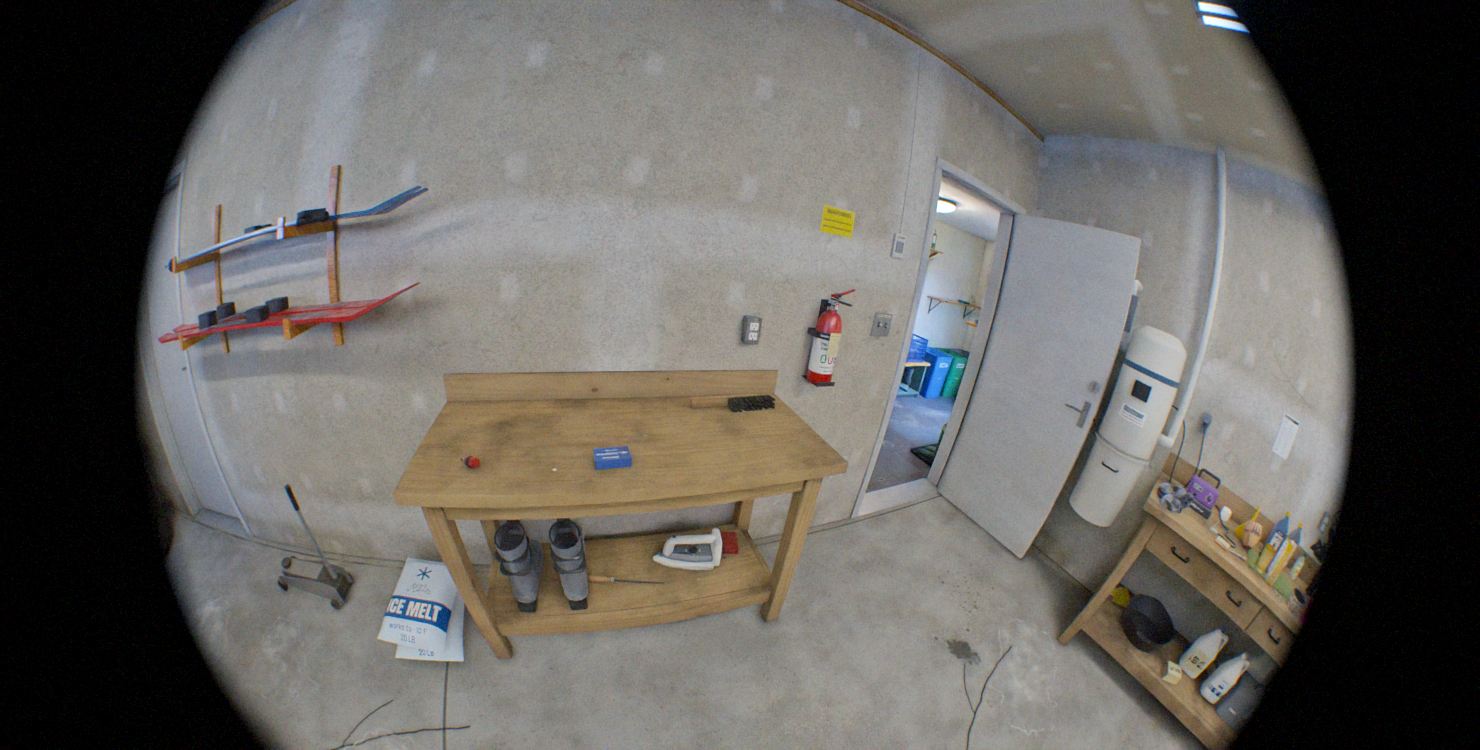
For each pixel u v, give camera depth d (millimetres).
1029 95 1350
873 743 909
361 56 505
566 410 1217
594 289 1221
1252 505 589
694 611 1284
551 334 1218
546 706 898
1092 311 1488
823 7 1052
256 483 736
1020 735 800
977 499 2220
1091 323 1500
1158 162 1031
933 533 2112
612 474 943
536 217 1055
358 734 399
